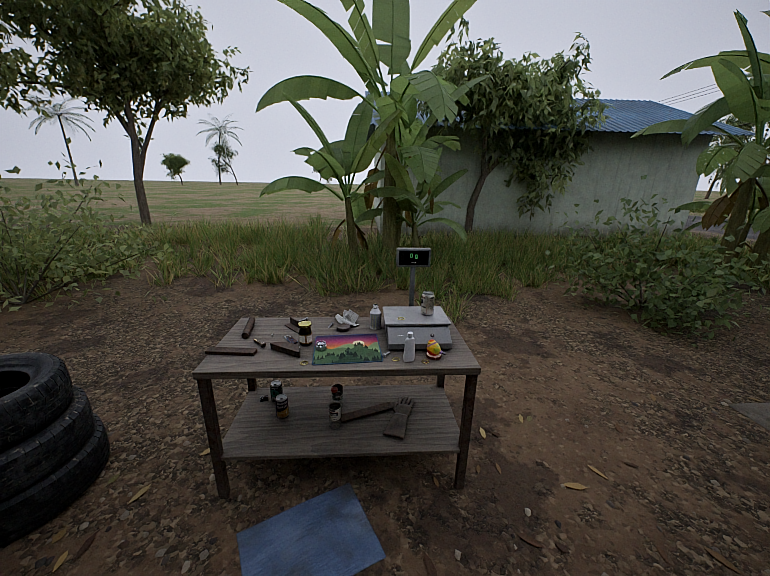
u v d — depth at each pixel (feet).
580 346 10.274
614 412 7.317
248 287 15.262
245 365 4.585
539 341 10.551
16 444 4.505
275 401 5.687
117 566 4.257
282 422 5.686
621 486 5.521
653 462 6.012
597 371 8.914
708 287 10.271
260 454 5.018
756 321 12.450
